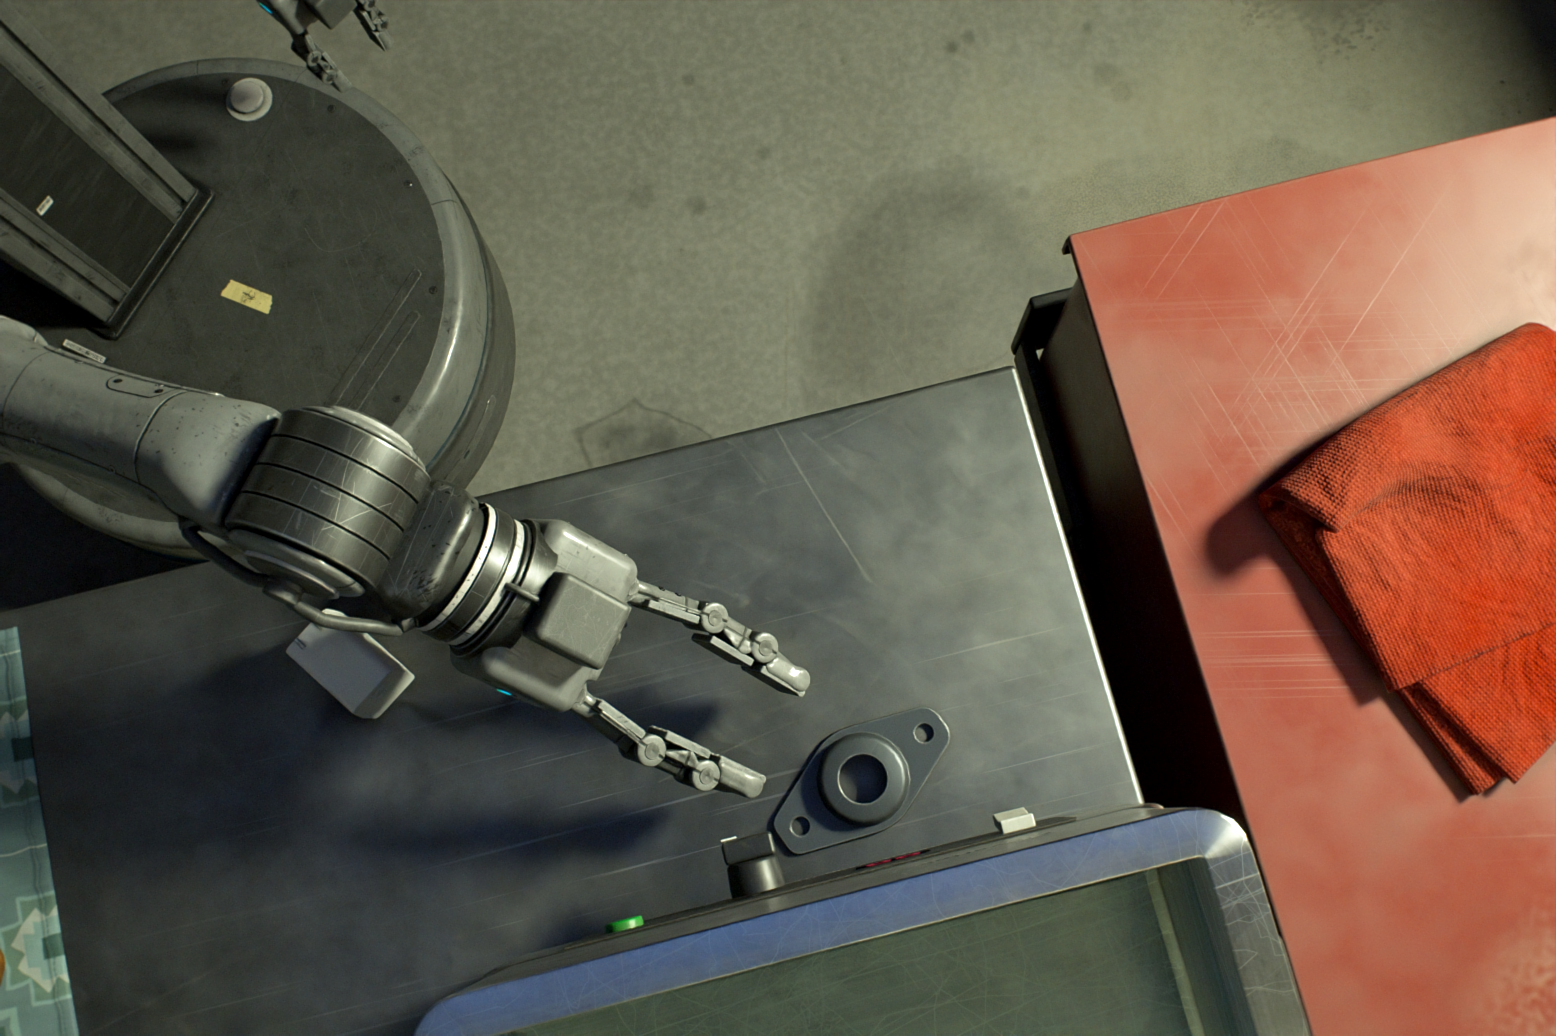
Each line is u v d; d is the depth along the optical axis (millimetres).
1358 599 775
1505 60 1821
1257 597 793
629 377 1768
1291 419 811
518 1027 561
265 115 1560
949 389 827
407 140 1555
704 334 1776
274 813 790
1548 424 784
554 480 822
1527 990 753
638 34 1851
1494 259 826
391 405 1498
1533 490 788
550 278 1794
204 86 1568
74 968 777
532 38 1853
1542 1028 749
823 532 813
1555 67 1818
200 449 635
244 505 617
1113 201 1797
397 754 795
